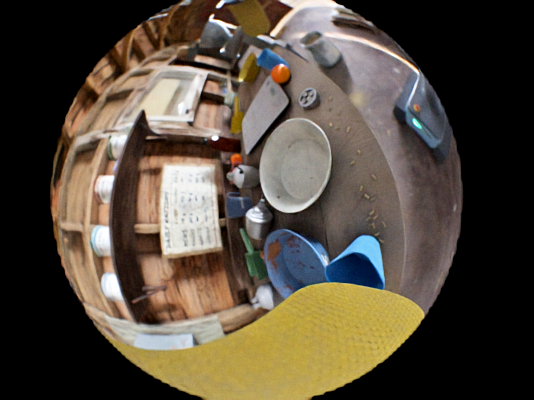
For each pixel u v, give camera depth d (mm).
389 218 97
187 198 483
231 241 526
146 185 455
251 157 478
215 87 932
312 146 214
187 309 374
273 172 306
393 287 62
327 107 168
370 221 124
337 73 580
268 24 96
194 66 878
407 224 334
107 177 207
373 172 119
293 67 212
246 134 465
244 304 519
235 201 446
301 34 617
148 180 466
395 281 64
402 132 306
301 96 202
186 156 620
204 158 680
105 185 192
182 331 244
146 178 461
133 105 372
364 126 117
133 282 206
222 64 1029
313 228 225
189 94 639
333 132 171
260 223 305
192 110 606
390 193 97
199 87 693
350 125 139
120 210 238
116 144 232
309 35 370
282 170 305
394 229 88
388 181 98
